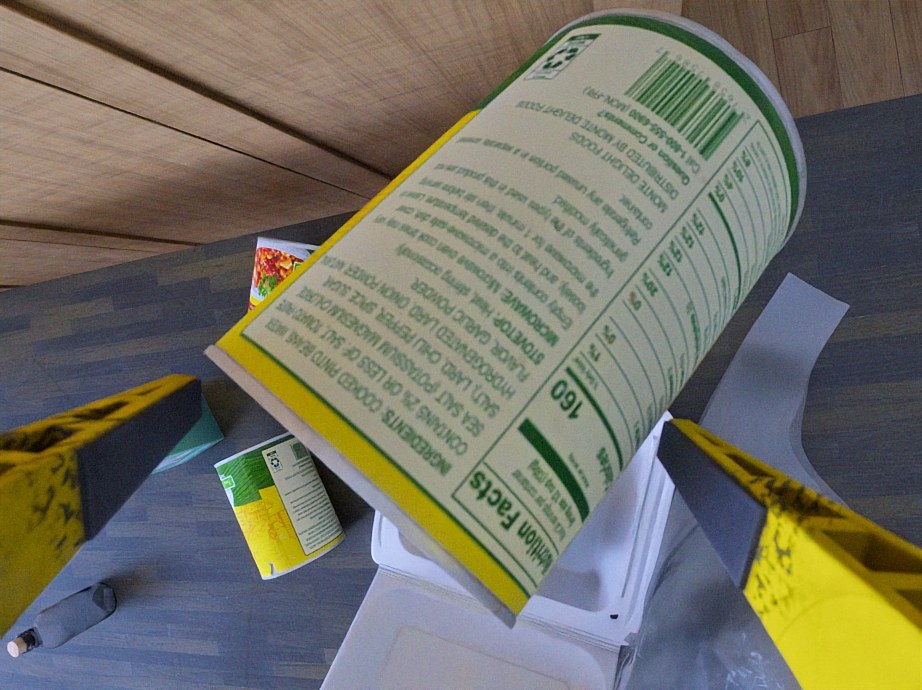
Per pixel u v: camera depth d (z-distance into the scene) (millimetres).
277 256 423
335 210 952
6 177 568
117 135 499
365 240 91
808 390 392
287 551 445
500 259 84
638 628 398
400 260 85
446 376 77
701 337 102
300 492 459
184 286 543
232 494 457
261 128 539
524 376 80
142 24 355
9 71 370
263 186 727
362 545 506
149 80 414
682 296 94
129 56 385
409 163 751
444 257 84
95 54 367
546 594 420
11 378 625
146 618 591
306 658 534
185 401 92
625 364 88
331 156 653
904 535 381
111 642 610
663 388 98
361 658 419
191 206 790
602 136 93
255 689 555
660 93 97
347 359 78
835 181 378
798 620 62
